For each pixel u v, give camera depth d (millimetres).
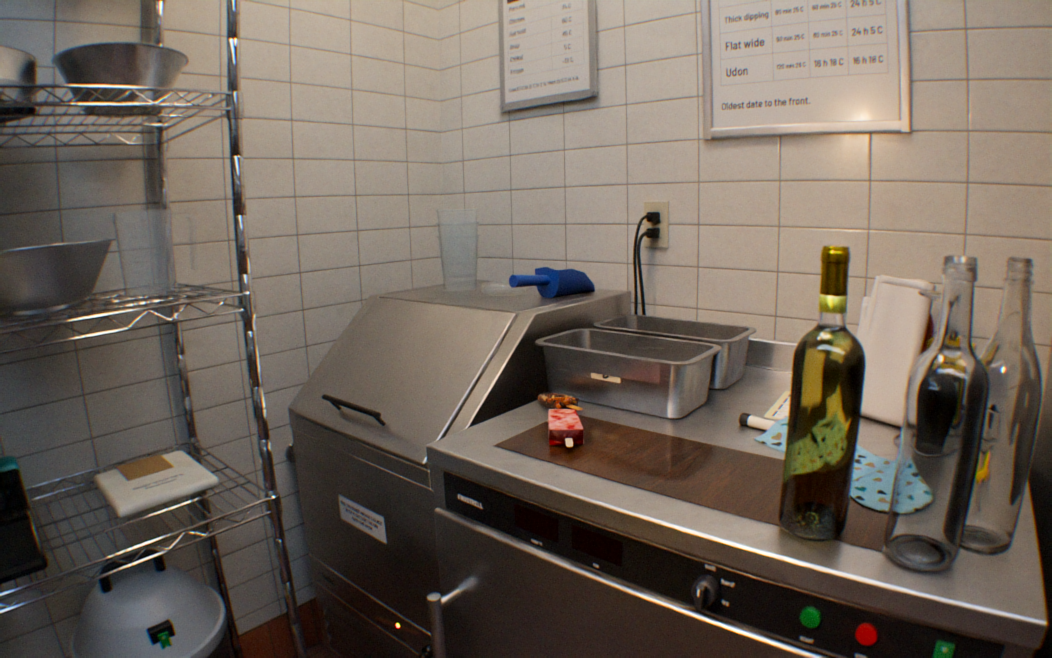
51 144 1050
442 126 1907
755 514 654
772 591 583
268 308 1514
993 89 952
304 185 1556
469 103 1816
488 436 932
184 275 1327
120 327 1218
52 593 762
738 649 616
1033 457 938
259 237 1472
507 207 1787
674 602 673
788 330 1313
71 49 824
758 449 841
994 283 1016
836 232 1208
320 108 1561
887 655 509
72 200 1103
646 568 683
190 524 1385
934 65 1015
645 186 1486
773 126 1244
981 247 1022
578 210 1627
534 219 1729
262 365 1516
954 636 464
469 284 1705
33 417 1077
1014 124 940
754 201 1315
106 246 924
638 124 1467
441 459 883
